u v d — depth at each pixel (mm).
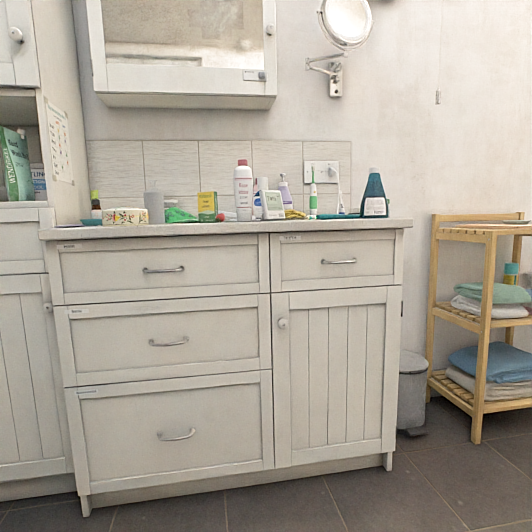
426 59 1424
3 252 952
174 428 1022
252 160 1363
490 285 1209
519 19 1464
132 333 960
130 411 992
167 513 1038
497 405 1312
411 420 1371
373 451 1141
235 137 1347
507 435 1354
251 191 957
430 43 1417
